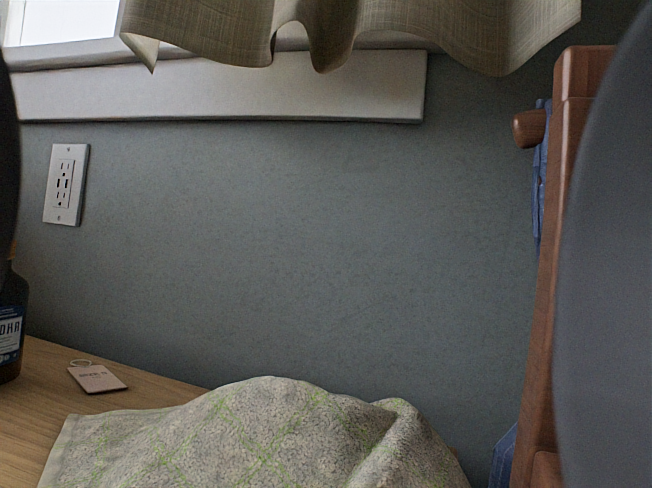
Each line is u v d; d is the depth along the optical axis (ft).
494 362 1.150
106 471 0.767
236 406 0.733
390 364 1.239
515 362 1.133
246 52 1.182
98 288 1.592
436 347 1.202
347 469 0.638
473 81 1.213
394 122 1.266
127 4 1.015
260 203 1.397
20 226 1.754
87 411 1.038
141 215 1.545
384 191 1.276
